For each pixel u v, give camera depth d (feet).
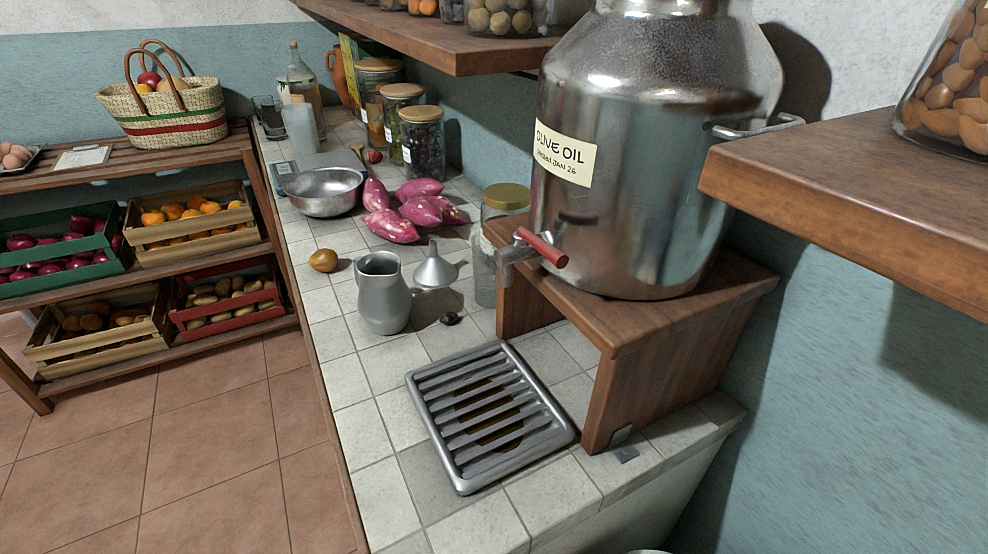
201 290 6.160
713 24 1.088
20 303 4.600
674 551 2.753
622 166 1.207
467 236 3.201
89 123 5.080
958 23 0.722
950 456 1.332
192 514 4.352
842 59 1.308
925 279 0.559
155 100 4.564
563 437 1.764
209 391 5.610
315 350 2.261
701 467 2.181
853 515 1.654
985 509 1.291
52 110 4.875
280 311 6.237
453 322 2.419
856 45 1.269
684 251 1.351
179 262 5.241
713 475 2.262
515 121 3.059
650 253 1.342
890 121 0.840
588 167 1.262
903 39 1.177
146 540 4.154
